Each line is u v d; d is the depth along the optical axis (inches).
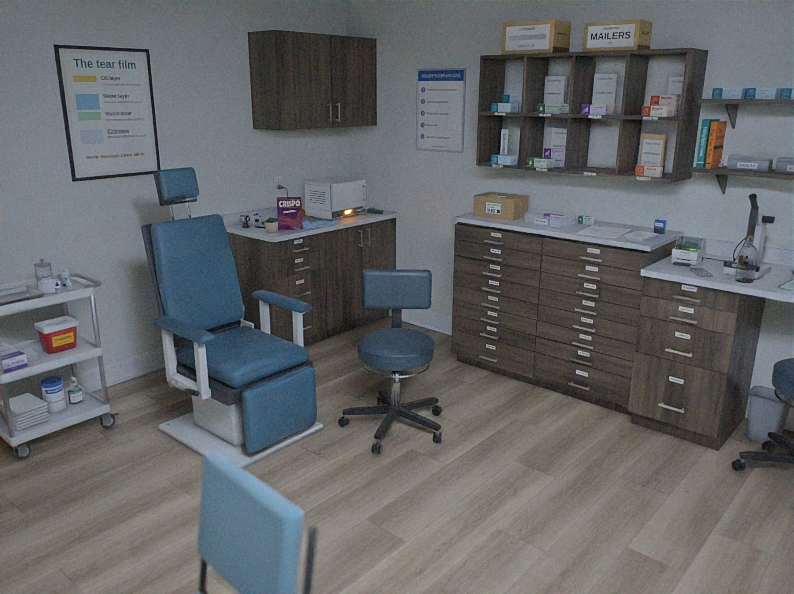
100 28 145.45
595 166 157.38
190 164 168.42
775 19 127.81
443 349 186.04
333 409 150.77
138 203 159.96
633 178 141.71
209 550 67.57
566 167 151.21
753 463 129.49
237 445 132.42
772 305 139.09
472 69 174.02
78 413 137.61
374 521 111.60
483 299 164.37
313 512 113.92
